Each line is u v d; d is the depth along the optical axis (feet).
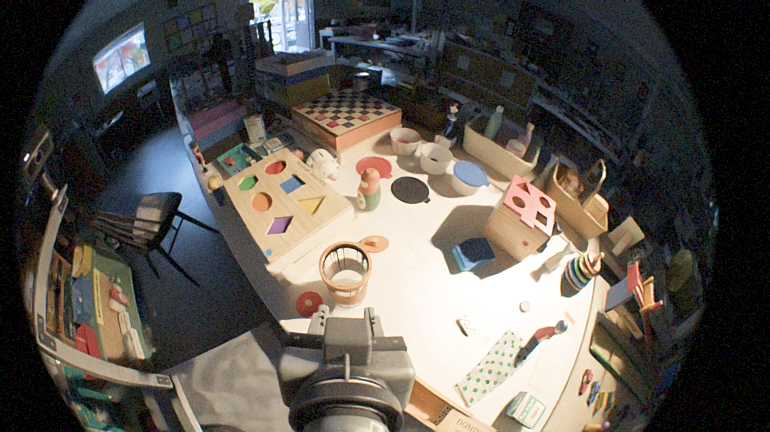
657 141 5.250
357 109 2.442
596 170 2.357
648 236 3.114
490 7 12.044
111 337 1.818
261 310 3.573
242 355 1.335
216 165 2.366
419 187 2.165
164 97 8.420
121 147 7.443
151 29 4.659
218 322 3.306
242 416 1.005
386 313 1.427
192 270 3.897
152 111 8.242
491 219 1.668
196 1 5.563
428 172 2.315
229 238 1.739
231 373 1.222
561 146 8.292
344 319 0.500
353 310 1.435
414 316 1.414
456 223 1.918
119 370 0.427
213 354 1.290
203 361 1.230
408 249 1.746
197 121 1.990
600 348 0.973
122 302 2.512
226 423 0.925
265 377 1.253
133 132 7.779
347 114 2.353
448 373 1.150
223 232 1.773
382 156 2.470
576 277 1.412
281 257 1.337
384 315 1.418
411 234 1.835
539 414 0.730
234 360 1.296
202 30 7.414
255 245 1.378
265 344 1.420
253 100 3.700
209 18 7.128
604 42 5.374
